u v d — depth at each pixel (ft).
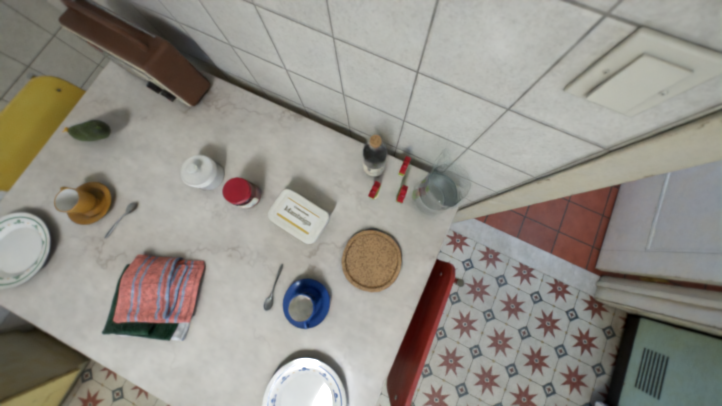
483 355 4.087
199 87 2.147
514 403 3.953
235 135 2.188
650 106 0.838
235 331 1.885
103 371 4.106
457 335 4.148
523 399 3.962
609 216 4.495
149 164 2.145
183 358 1.853
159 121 2.221
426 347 1.714
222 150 2.163
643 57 0.708
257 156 2.149
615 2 0.659
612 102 0.852
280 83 2.042
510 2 0.766
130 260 1.993
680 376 3.143
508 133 1.331
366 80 1.467
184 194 2.092
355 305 1.910
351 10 1.058
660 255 3.451
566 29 0.765
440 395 3.984
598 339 4.115
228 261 1.983
